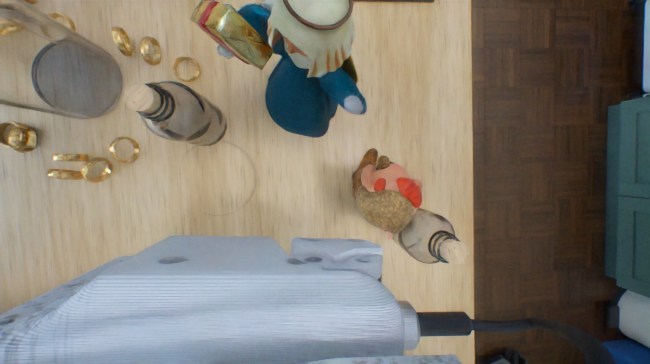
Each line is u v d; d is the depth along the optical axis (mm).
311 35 96
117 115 236
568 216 1113
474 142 1053
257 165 250
